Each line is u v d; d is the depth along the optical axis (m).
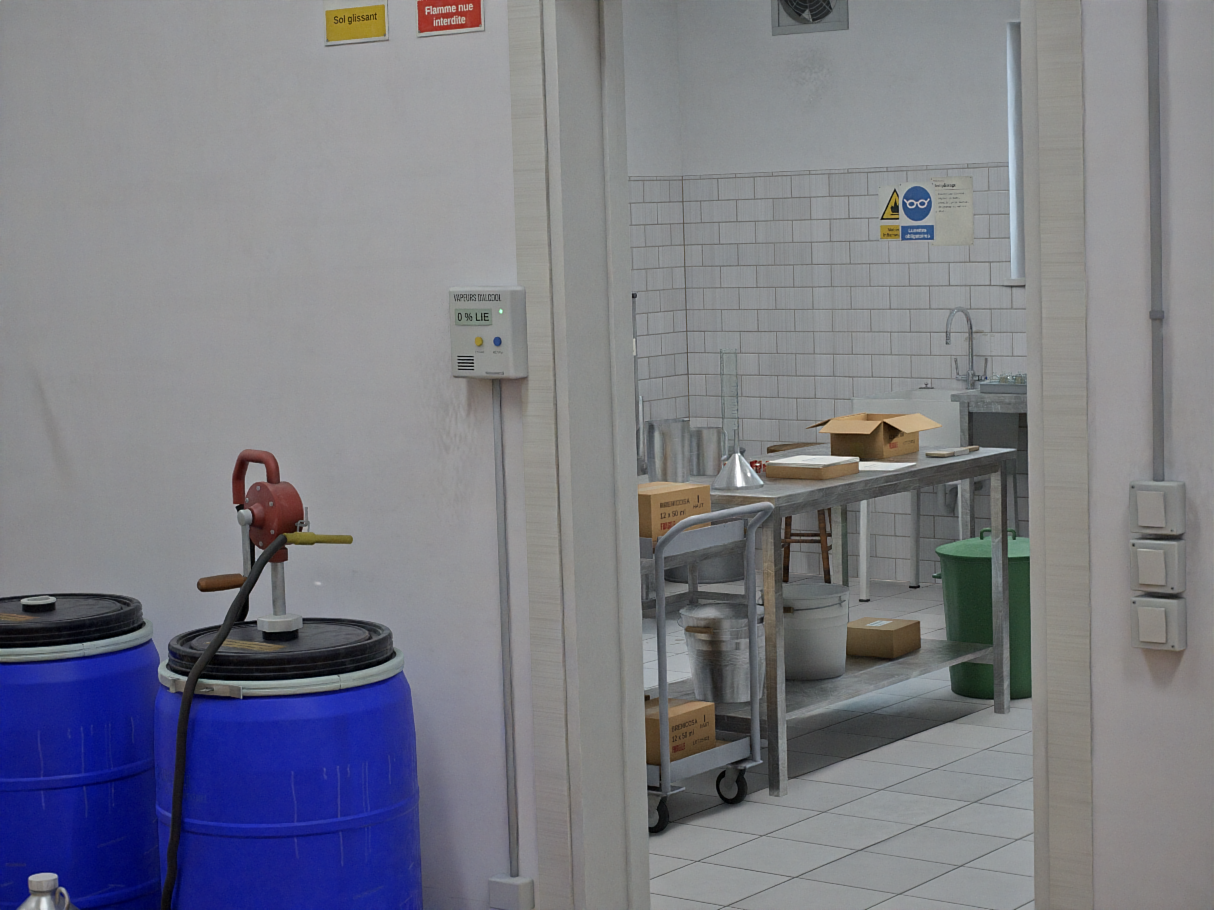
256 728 4.401
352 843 4.461
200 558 5.160
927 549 10.809
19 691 4.830
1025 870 6.127
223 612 5.133
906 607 10.195
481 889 4.763
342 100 4.787
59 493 5.420
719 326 11.376
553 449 4.539
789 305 11.129
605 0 4.540
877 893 5.971
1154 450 3.788
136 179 5.169
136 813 4.961
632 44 11.091
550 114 4.475
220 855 4.438
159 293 5.159
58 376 5.384
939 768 7.272
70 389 5.364
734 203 11.258
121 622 4.968
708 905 5.918
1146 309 3.795
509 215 4.557
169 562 5.221
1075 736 3.935
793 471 7.293
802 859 6.307
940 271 10.635
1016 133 10.423
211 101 5.009
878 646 7.884
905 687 8.511
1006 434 10.232
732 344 11.341
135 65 5.138
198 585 4.518
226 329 5.046
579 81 4.507
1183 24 3.712
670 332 11.395
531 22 4.474
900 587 10.732
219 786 4.424
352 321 4.827
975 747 7.535
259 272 4.972
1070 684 3.932
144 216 5.165
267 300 4.965
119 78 5.172
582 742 4.580
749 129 11.169
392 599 4.833
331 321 4.862
